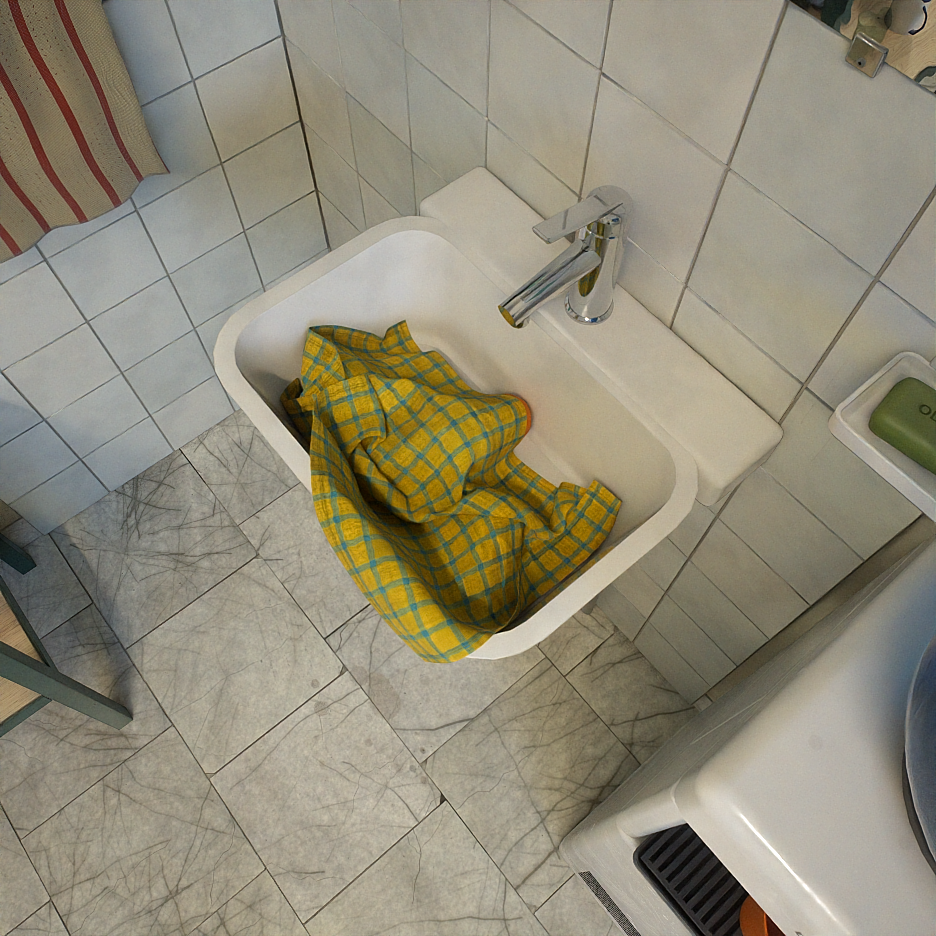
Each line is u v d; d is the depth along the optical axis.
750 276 0.738
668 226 0.786
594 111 0.779
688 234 0.770
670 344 0.860
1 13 0.874
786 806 0.534
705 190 0.719
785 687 0.584
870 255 0.623
